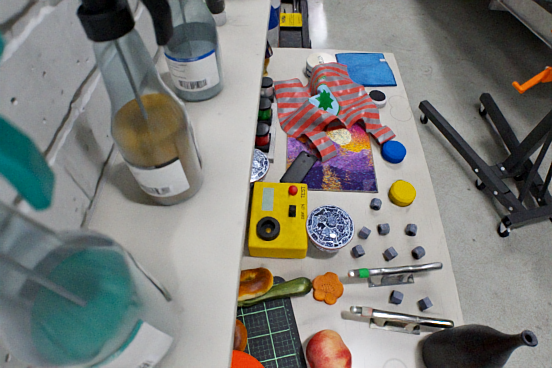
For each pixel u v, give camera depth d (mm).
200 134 393
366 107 962
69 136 290
